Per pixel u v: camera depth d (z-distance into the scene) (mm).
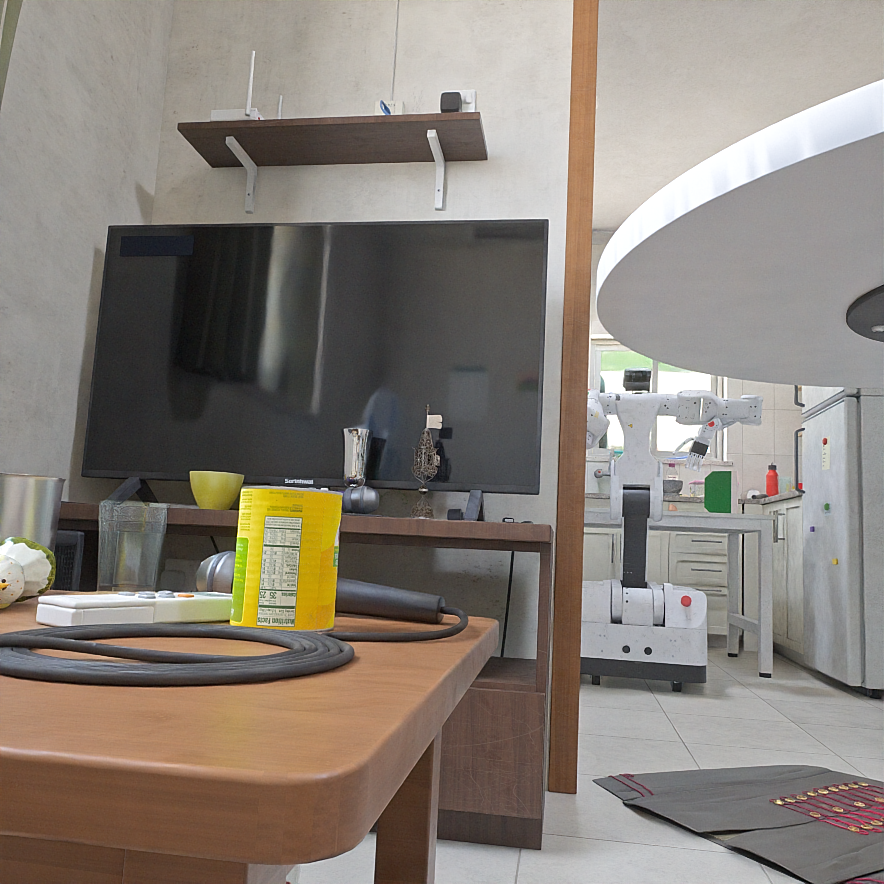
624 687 2932
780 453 4992
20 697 294
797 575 3744
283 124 1715
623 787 1647
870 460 3044
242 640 485
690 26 3211
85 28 1653
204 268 1634
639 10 3132
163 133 1963
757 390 5065
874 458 3042
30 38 1488
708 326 651
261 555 539
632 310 618
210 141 1799
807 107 3740
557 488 1701
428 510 1430
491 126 1835
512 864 1236
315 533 548
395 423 1528
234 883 255
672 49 3362
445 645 509
